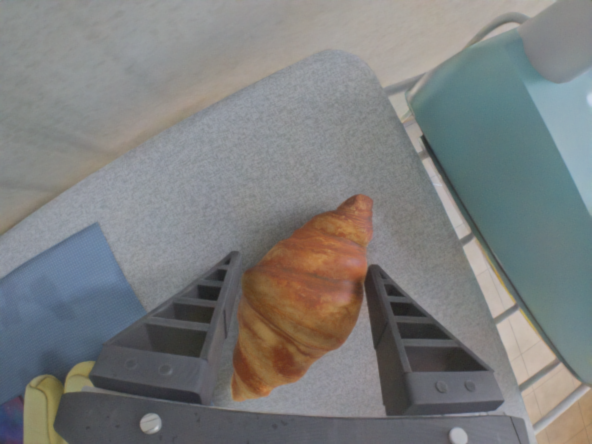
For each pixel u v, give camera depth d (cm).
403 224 18.7
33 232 17.9
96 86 15.0
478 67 13.6
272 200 18.4
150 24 13.1
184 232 18.2
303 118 18.3
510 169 14.8
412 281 18.7
